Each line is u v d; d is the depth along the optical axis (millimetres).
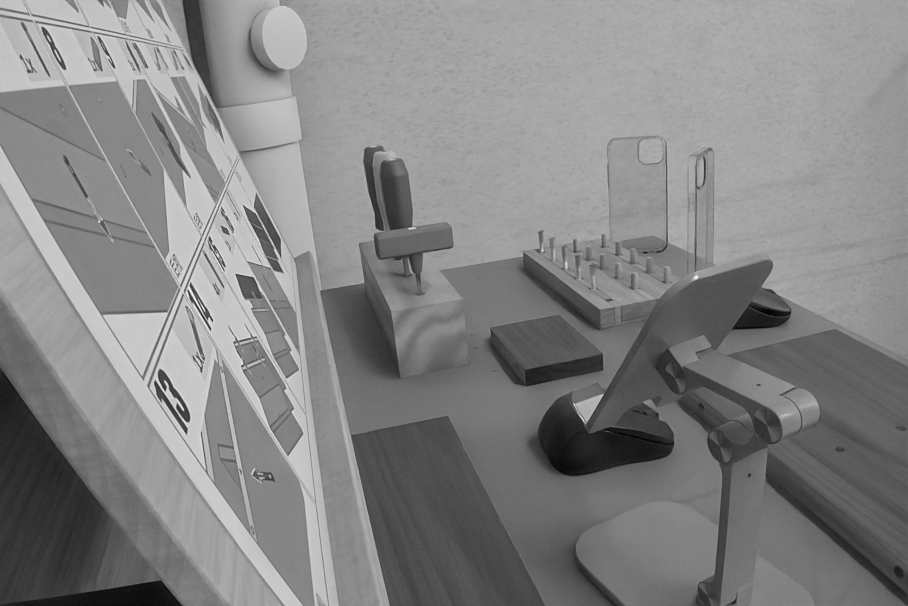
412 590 387
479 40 1098
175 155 287
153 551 124
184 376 171
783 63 1236
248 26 886
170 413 150
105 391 124
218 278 261
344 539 228
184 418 157
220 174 388
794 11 1209
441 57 1092
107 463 117
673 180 1254
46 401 111
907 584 352
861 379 552
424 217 1166
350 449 281
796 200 1333
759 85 1238
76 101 182
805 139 1296
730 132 1252
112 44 259
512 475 517
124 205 186
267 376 264
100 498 118
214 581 130
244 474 179
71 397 112
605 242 953
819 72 1259
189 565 127
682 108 1216
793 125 1280
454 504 461
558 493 490
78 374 117
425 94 1105
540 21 1111
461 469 499
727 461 322
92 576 254
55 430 113
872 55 1277
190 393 169
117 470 117
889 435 471
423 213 1164
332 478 263
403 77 1088
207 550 134
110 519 291
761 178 1298
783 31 1216
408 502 468
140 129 245
